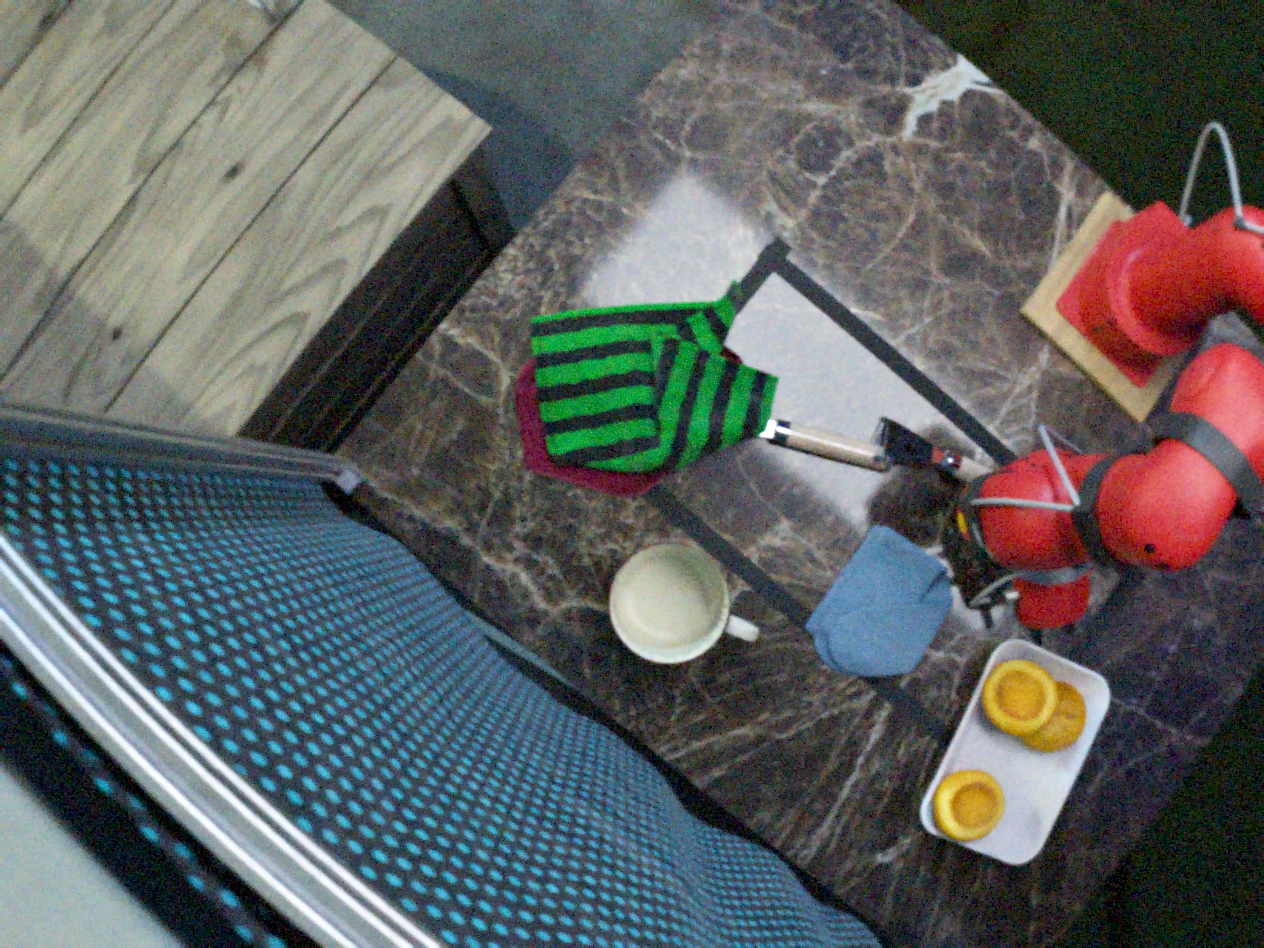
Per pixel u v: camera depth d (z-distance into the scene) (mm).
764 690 968
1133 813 962
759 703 967
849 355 979
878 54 990
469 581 971
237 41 1025
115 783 291
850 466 975
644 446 938
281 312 1014
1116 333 908
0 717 346
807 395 977
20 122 1022
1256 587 971
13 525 395
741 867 867
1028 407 977
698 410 948
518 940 429
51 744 362
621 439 956
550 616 970
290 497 854
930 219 984
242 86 1023
